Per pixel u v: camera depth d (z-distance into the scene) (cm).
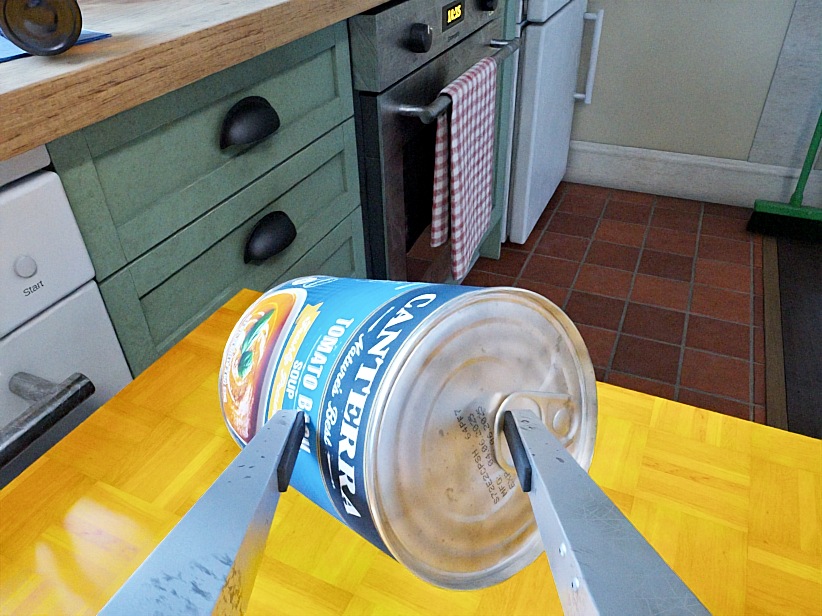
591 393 20.3
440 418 17.0
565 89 202.3
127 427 39.4
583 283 185.1
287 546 32.2
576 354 19.9
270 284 82.5
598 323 169.1
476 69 108.6
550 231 211.6
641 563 11.3
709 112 211.4
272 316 22.9
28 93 42.4
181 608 10.2
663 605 10.2
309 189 87.0
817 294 177.3
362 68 88.2
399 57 92.5
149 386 42.5
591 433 20.5
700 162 219.8
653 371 152.8
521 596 29.7
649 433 37.8
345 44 85.8
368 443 15.4
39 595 30.4
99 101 47.6
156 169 60.6
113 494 35.2
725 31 197.0
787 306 173.0
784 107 201.2
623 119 223.9
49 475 36.5
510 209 192.5
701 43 201.4
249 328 23.7
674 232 208.5
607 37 211.6
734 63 200.7
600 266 192.9
